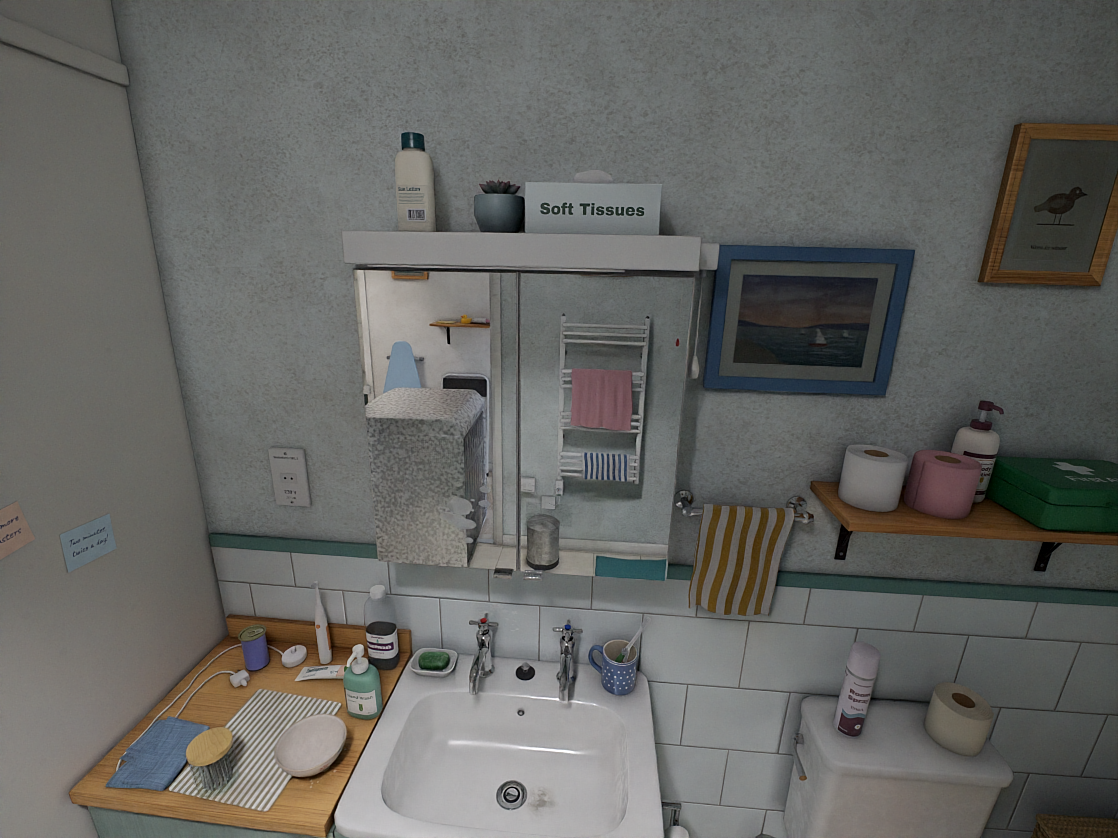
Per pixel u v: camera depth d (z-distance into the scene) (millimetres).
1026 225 934
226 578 1322
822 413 1077
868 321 1006
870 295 992
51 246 890
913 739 1135
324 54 966
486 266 871
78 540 962
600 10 908
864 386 1034
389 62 961
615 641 1247
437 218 1034
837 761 1088
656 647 1266
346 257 882
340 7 941
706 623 1234
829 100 916
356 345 1125
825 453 1101
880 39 883
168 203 1072
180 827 962
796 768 1170
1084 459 1056
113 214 1002
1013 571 1140
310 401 1172
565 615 1262
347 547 1257
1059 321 985
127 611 1074
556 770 1164
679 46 913
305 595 1315
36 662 894
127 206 1031
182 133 1029
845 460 1018
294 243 1073
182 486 1208
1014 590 1136
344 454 1203
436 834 896
